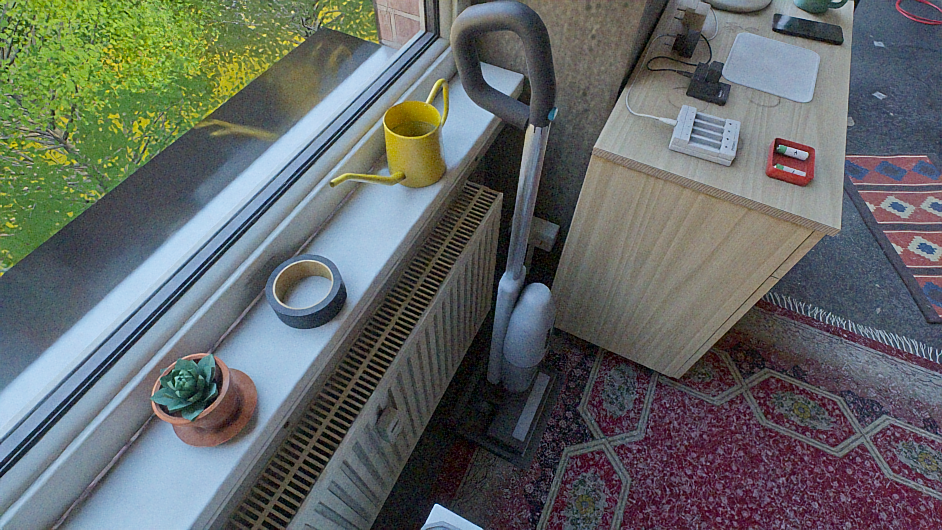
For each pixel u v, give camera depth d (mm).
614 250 1026
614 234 990
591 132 1045
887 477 1284
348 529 942
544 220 1327
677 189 837
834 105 933
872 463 1303
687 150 829
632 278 1068
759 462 1295
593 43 896
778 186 801
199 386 513
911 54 2488
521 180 659
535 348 963
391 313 849
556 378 1406
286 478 686
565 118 1048
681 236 913
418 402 1057
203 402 524
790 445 1323
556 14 886
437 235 947
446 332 1035
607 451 1298
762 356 1474
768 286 913
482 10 502
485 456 1280
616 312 1191
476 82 574
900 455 1318
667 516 1212
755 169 823
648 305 1114
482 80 579
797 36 1072
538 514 1205
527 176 645
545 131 584
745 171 819
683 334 1137
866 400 1405
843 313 1578
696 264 950
